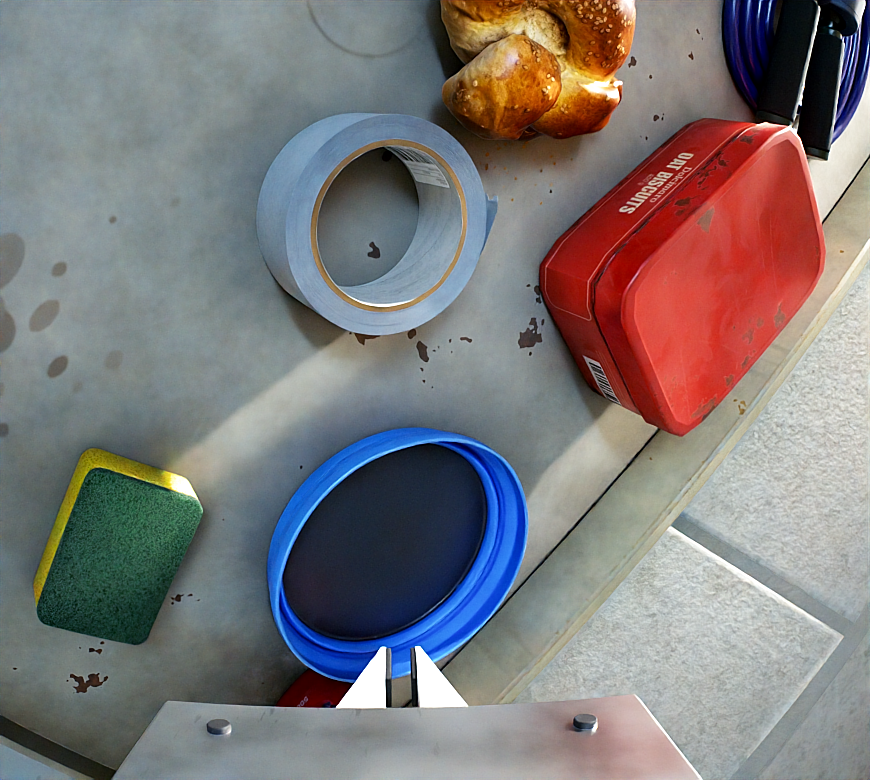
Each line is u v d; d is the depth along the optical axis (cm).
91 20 28.4
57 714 38.3
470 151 41.5
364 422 43.7
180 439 37.8
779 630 45.9
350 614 47.5
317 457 42.8
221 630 43.0
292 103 35.1
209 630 42.5
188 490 36.8
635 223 43.8
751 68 50.7
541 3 35.1
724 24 48.4
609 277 41.8
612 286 41.3
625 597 54.3
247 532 41.8
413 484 46.7
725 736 43.0
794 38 47.3
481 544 51.8
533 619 53.5
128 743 41.8
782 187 45.7
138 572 35.3
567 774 14.4
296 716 17.4
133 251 33.4
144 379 35.7
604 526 55.7
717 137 46.5
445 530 49.4
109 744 41.0
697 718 44.9
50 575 32.8
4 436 32.4
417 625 50.8
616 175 48.0
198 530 40.0
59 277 31.8
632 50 45.2
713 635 48.4
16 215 29.7
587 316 44.4
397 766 14.9
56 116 29.2
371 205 39.4
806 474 52.5
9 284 30.5
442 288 38.2
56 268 31.5
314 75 35.2
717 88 50.6
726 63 50.3
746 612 48.1
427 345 44.3
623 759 14.9
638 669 49.8
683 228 41.4
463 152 36.2
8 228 29.7
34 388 32.7
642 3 44.4
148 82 31.0
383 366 43.2
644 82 46.7
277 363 39.5
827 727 39.5
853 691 40.1
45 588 32.9
